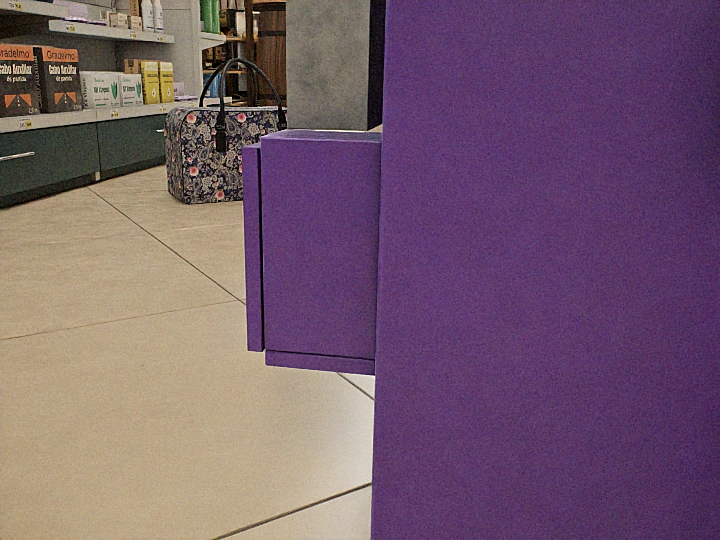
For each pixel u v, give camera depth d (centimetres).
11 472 69.1
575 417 44.7
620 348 42.8
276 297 48.4
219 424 79.2
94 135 235.5
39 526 61.1
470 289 43.5
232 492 66.5
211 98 347.8
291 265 47.5
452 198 42.1
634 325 42.3
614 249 41.2
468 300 43.8
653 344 42.4
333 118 50.5
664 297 41.5
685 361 42.3
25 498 65.0
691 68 37.7
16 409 81.8
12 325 108.4
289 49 49.7
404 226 43.2
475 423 46.1
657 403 43.4
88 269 139.1
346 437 76.9
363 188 45.0
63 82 218.5
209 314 114.8
